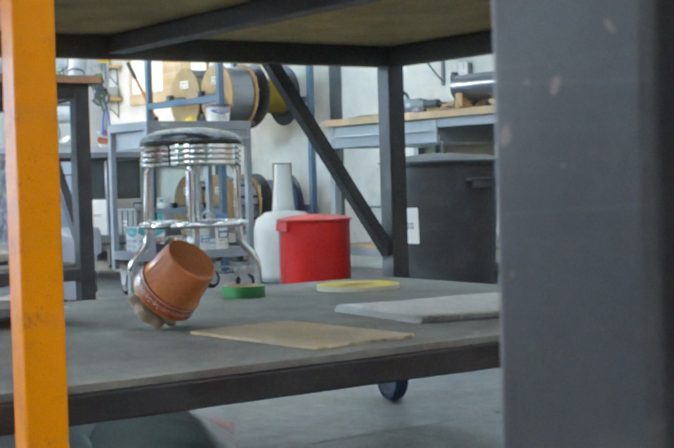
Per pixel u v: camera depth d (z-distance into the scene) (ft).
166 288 7.465
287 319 7.962
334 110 28.898
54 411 3.906
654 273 0.908
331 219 18.023
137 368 6.031
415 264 17.236
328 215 18.196
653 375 0.910
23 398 3.879
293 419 10.563
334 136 24.933
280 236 18.329
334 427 10.173
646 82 0.905
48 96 3.887
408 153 26.901
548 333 0.988
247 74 28.518
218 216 22.876
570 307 0.969
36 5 3.868
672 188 0.912
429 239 17.114
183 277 7.433
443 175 17.005
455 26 9.708
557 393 0.983
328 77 29.079
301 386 6.218
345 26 9.504
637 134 0.910
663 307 0.909
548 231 0.984
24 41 3.853
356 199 10.917
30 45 3.861
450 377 12.519
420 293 9.465
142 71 36.079
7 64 3.893
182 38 8.738
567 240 0.968
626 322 0.925
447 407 10.906
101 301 9.565
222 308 8.772
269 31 9.683
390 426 10.147
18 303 3.887
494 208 17.465
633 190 0.915
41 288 3.884
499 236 1.030
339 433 9.927
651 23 0.903
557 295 0.979
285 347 6.634
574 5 0.953
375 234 11.029
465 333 7.001
